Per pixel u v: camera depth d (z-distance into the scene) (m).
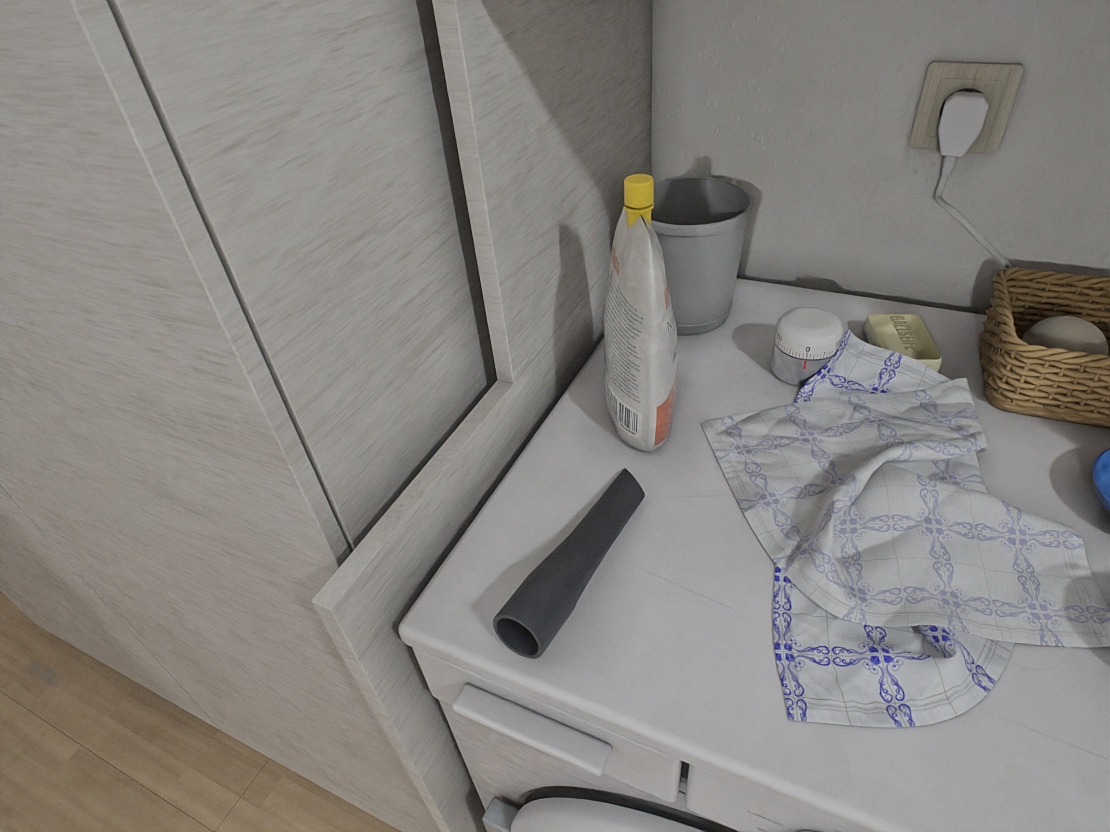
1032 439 0.580
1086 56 0.583
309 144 0.387
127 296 0.389
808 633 0.457
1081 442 0.572
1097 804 0.364
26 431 0.632
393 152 0.453
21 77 0.306
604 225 0.725
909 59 0.641
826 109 0.700
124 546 0.734
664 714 0.424
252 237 0.366
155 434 0.499
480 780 0.685
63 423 0.573
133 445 0.533
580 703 0.436
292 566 0.546
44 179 0.351
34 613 1.375
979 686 0.418
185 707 1.267
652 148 0.807
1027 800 0.369
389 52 0.428
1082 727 0.395
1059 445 0.572
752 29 0.683
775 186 0.773
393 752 0.787
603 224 0.722
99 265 0.381
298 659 0.712
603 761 0.448
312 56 0.374
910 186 0.711
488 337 0.631
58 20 0.273
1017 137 0.642
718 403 0.651
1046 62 0.597
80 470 0.634
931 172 0.694
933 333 0.710
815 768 0.392
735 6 0.677
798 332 0.629
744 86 0.720
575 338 0.723
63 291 0.420
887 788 0.380
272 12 0.344
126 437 0.528
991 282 0.735
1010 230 0.695
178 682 1.127
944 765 0.387
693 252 0.666
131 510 0.641
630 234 0.513
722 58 0.712
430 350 0.548
